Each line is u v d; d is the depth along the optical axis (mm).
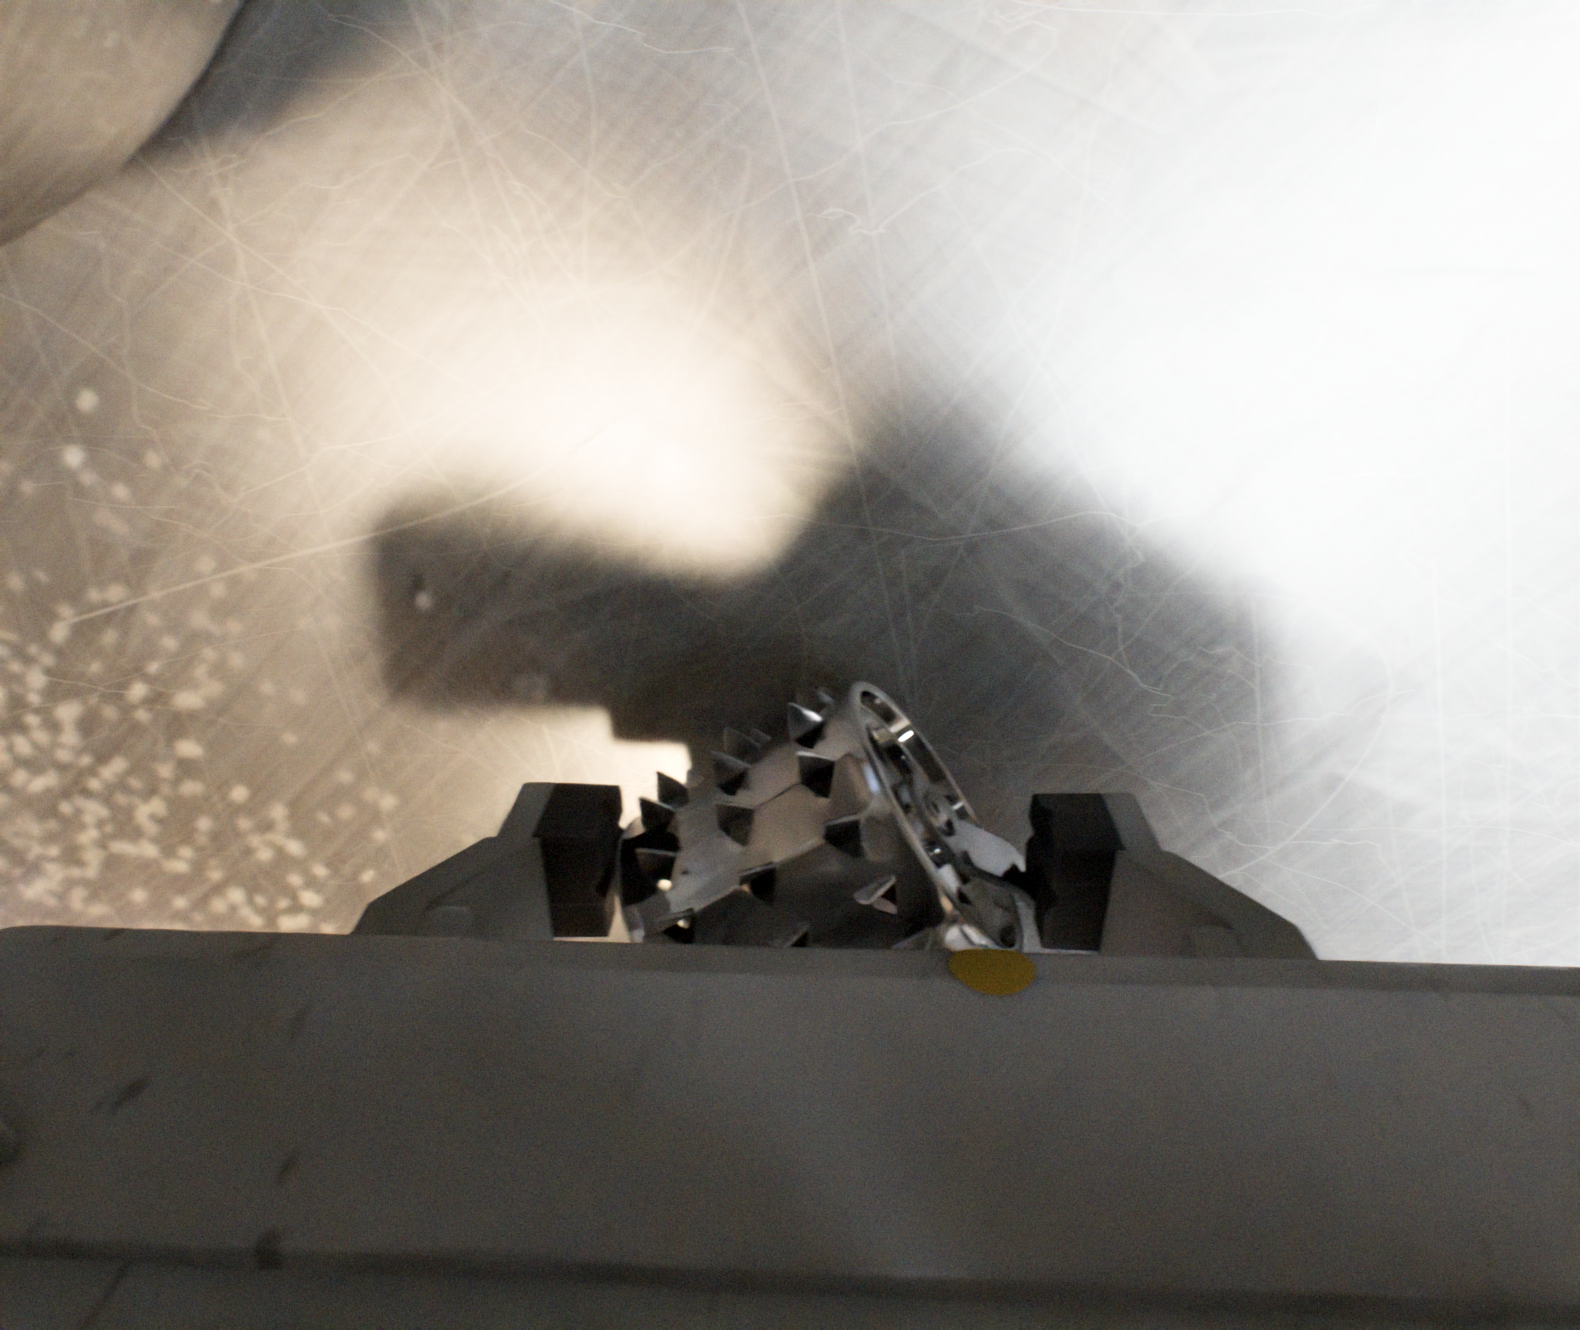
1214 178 147
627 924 149
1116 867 141
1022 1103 92
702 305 158
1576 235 147
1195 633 173
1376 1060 96
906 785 155
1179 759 182
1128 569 170
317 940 113
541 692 185
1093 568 170
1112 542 168
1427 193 146
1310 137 145
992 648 176
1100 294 154
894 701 172
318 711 189
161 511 176
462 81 149
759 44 145
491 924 140
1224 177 147
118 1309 79
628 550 174
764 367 161
